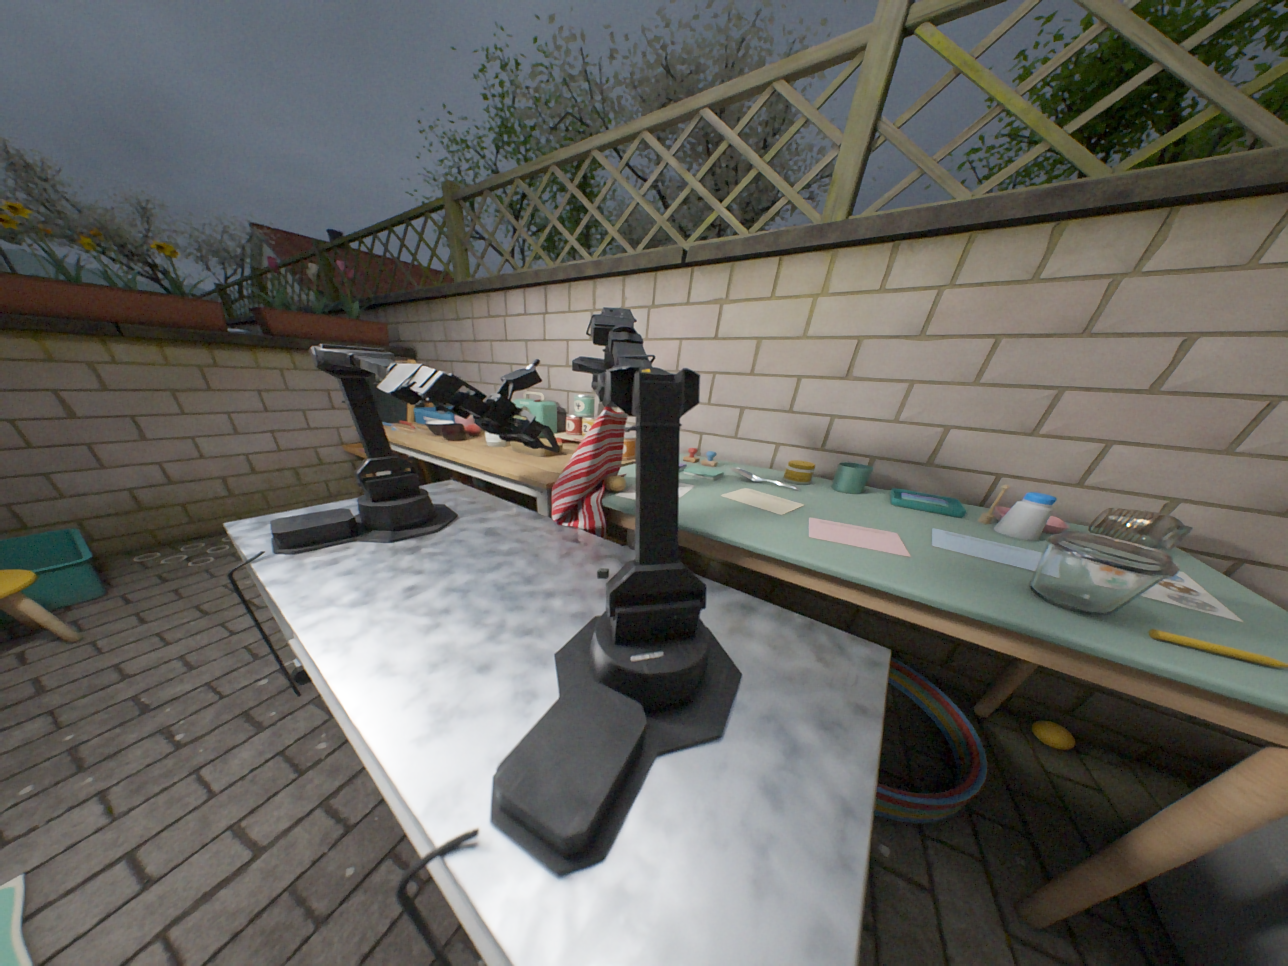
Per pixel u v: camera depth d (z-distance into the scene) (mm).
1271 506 626
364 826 650
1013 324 723
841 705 385
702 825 275
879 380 880
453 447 1215
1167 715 795
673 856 256
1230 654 374
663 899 235
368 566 596
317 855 609
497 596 536
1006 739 881
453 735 332
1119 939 564
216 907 546
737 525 651
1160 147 632
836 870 254
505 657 424
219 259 9938
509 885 237
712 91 948
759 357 1015
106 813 649
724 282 999
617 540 1472
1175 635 392
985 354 760
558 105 2993
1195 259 586
